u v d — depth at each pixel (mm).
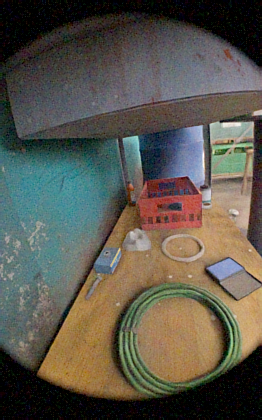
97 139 906
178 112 353
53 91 265
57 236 515
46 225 471
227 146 1915
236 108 374
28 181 415
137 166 2227
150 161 1298
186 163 1213
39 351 372
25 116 290
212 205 1016
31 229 414
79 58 239
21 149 396
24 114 289
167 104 253
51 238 487
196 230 784
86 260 681
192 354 317
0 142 336
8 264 336
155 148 1216
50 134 341
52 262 480
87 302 501
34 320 381
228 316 359
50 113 280
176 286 479
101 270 612
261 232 709
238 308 391
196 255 610
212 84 221
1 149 338
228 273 491
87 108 266
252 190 717
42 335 396
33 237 418
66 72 250
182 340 351
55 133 343
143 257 665
